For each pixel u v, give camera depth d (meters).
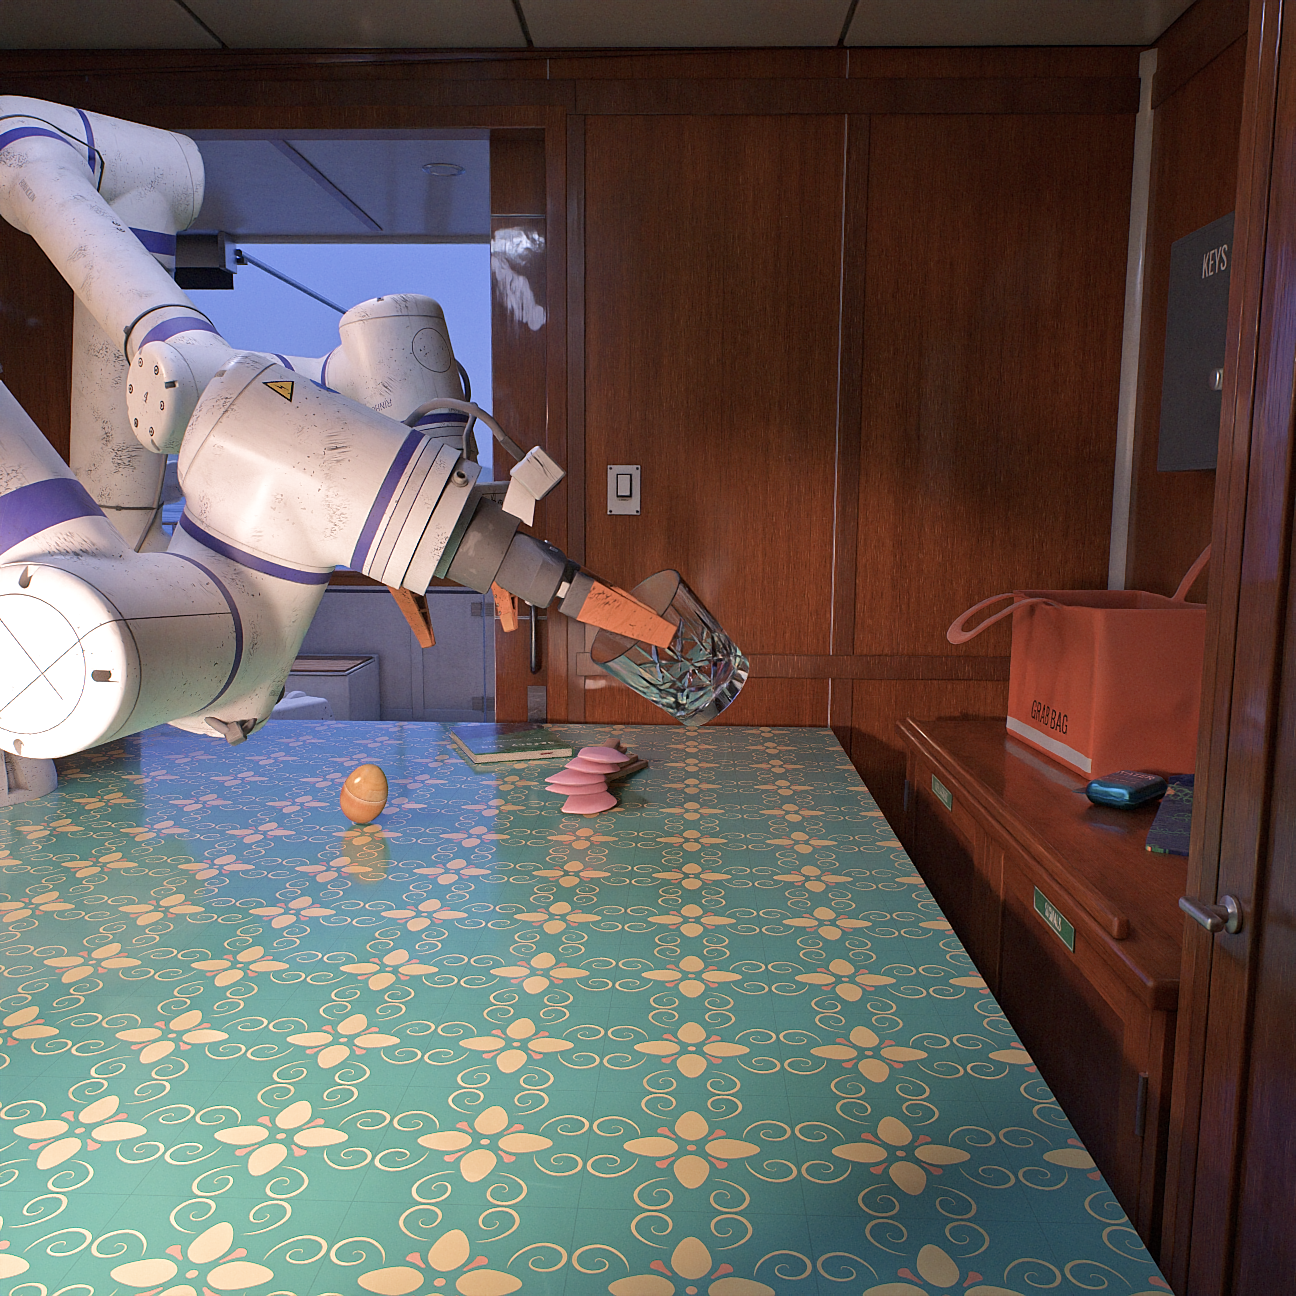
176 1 1.860
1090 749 1.454
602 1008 0.881
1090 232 2.053
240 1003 0.885
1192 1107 0.819
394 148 2.789
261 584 0.705
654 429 2.121
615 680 2.185
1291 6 0.701
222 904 1.100
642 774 1.632
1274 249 0.719
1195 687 1.445
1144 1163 0.902
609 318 2.097
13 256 2.114
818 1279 0.576
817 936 1.030
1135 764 1.455
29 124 1.279
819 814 1.431
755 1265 0.586
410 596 1.031
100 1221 0.618
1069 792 1.398
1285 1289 0.703
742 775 1.631
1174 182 1.914
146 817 1.396
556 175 2.061
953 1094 0.757
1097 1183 0.659
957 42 1.995
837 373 2.098
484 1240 0.605
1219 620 0.788
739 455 2.123
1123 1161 0.944
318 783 1.568
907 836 1.847
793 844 1.305
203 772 1.625
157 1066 0.787
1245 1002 0.746
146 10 1.888
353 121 2.059
